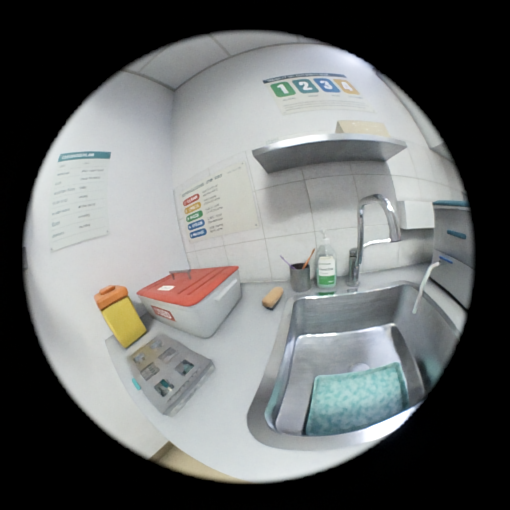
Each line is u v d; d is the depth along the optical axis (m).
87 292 0.220
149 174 0.490
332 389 0.181
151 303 0.345
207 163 0.534
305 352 0.347
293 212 0.461
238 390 0.148
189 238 0.683
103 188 0.273
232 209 0.544
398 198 0.260
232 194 0.525
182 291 0.318
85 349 0.129
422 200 0.183
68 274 0.150
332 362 0.268
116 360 0.166
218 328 0.331
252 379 0.168
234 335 0.296
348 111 0.214
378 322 0.294
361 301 0.313
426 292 0.131
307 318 0.402
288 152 0.290
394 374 0.099
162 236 0.594
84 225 0.218
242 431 0.069
